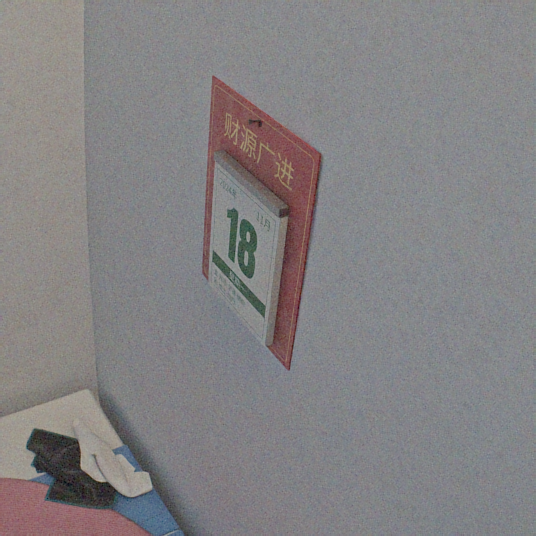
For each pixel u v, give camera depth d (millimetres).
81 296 1350
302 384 771
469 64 470
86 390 1433
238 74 721
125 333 1244
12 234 1189
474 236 509
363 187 602
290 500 870
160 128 910
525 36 423
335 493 772
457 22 467
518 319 492
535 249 464
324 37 592
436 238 544
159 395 1178
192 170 863
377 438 677
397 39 521
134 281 1135
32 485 1215
